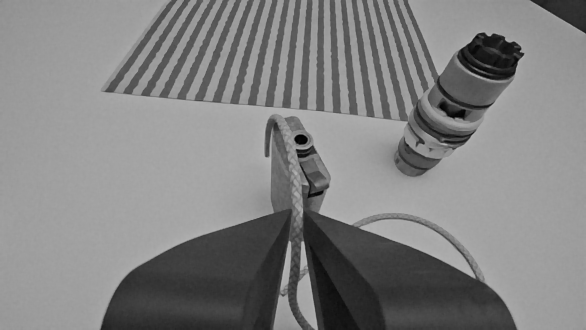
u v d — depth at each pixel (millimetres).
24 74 269
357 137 254
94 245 178
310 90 288
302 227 106
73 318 154
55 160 214
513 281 186
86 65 284
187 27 341
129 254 177
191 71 290
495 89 150
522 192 232
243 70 298
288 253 185
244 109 264
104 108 250
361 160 238
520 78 335
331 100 281
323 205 209
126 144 228
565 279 190
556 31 420
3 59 279
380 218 203
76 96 257
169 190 206
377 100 287
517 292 182
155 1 376
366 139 254
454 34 388
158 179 211
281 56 320
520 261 195
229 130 247
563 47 391
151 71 285
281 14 380
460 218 212
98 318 155
